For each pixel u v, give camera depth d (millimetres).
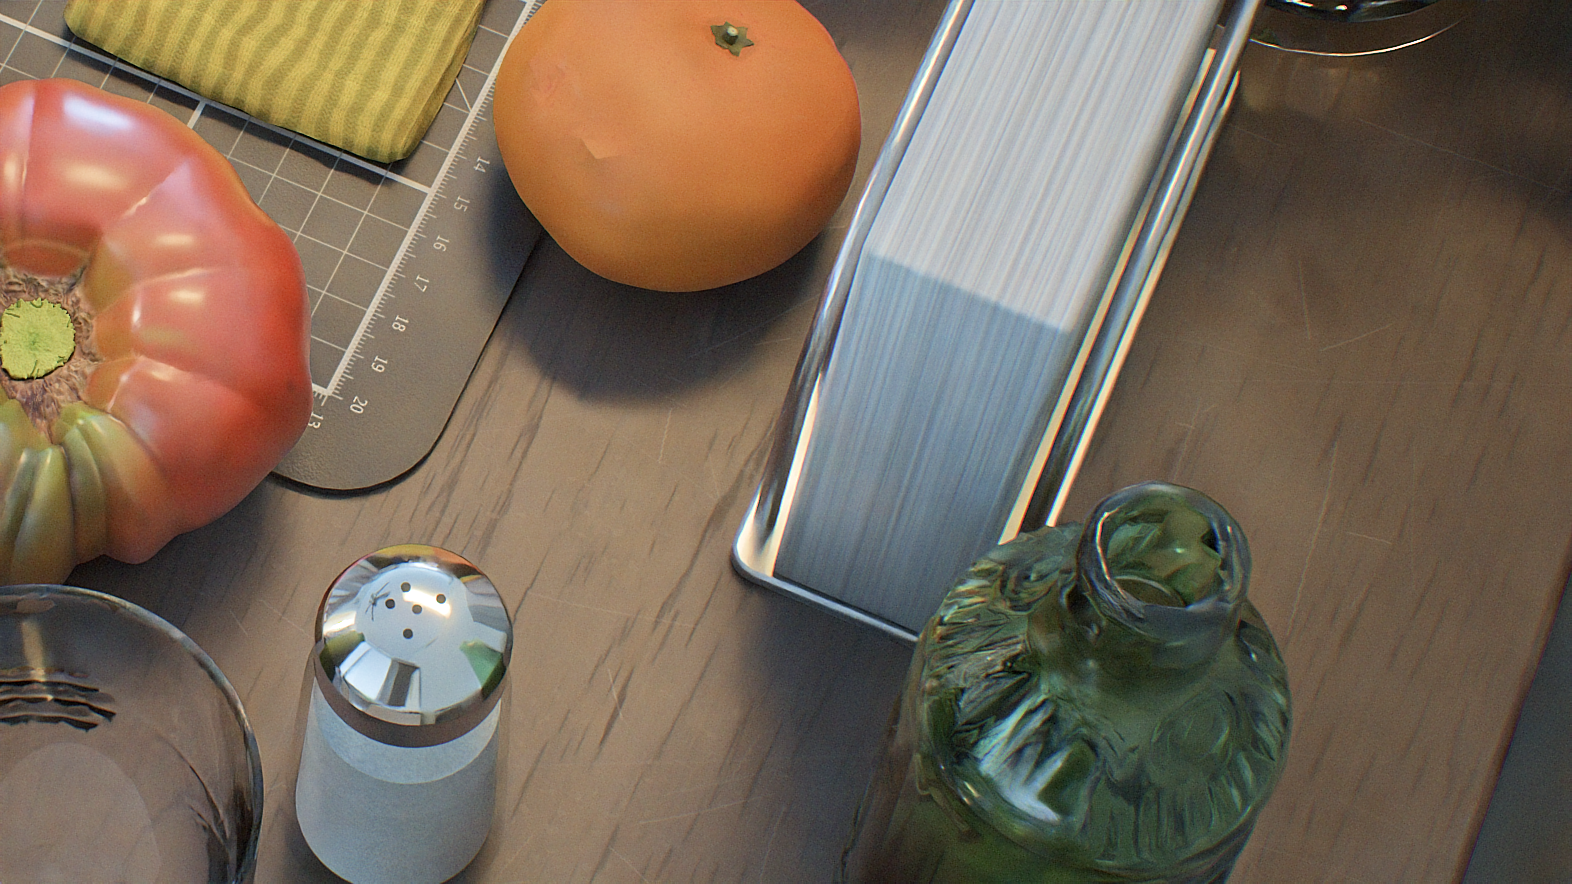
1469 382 851
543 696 815
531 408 845
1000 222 719
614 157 819
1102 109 730
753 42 834
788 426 792
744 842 802
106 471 780
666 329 854
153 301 785
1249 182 873
